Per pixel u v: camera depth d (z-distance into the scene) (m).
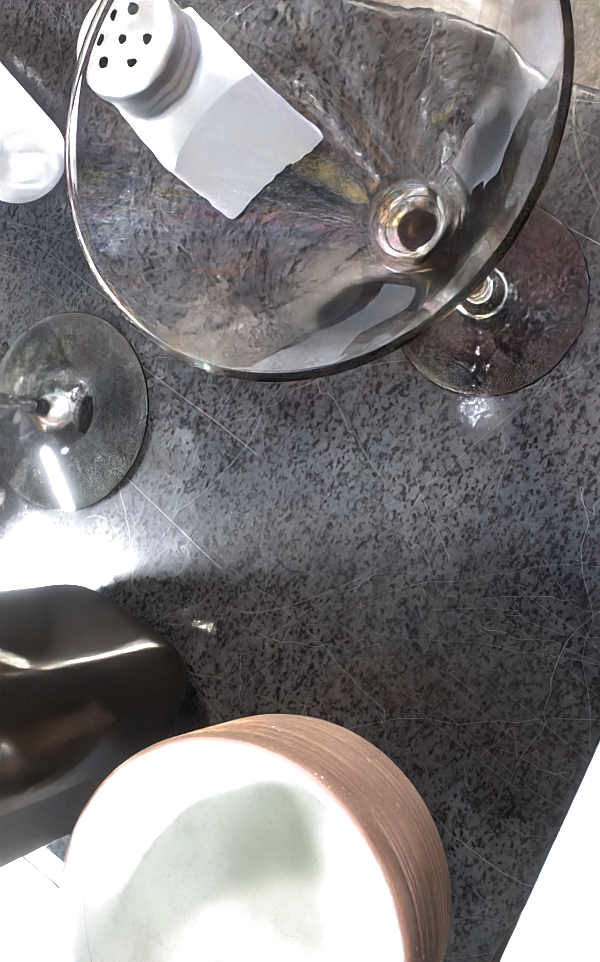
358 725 0.354
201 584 0.384
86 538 0.408
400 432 0.352
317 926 0.339
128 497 0.400
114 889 0.318
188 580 0.386
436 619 0.344
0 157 0.369
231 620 0.378
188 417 0.389
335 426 0.362
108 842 0.312
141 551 0.396
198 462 0.386
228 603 0.378
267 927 0.345
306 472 0.367
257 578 0.374
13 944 0.593
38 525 0.418
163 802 0.334
